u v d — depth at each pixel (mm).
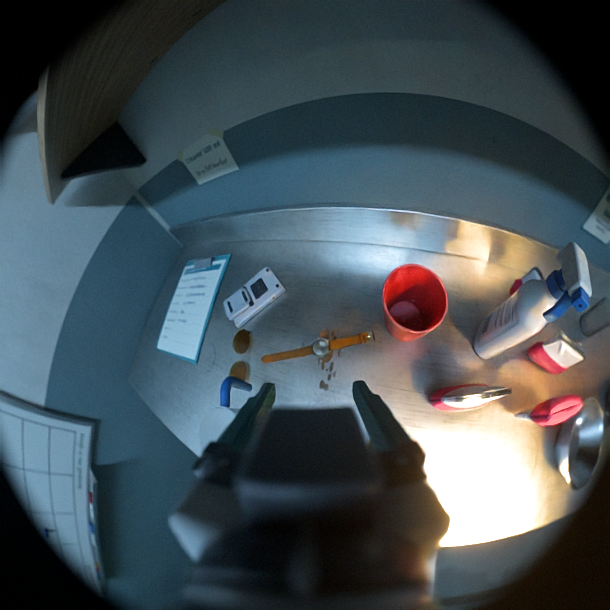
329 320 375
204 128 263
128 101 171
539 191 133
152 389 438
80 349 329
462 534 121
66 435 220
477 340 251
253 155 314
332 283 408
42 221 167
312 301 404
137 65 87
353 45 113
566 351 115
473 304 292
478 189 214
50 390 207
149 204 511
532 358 191
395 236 374
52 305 237
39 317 194
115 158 249
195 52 124
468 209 256
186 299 531
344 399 306
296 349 368
